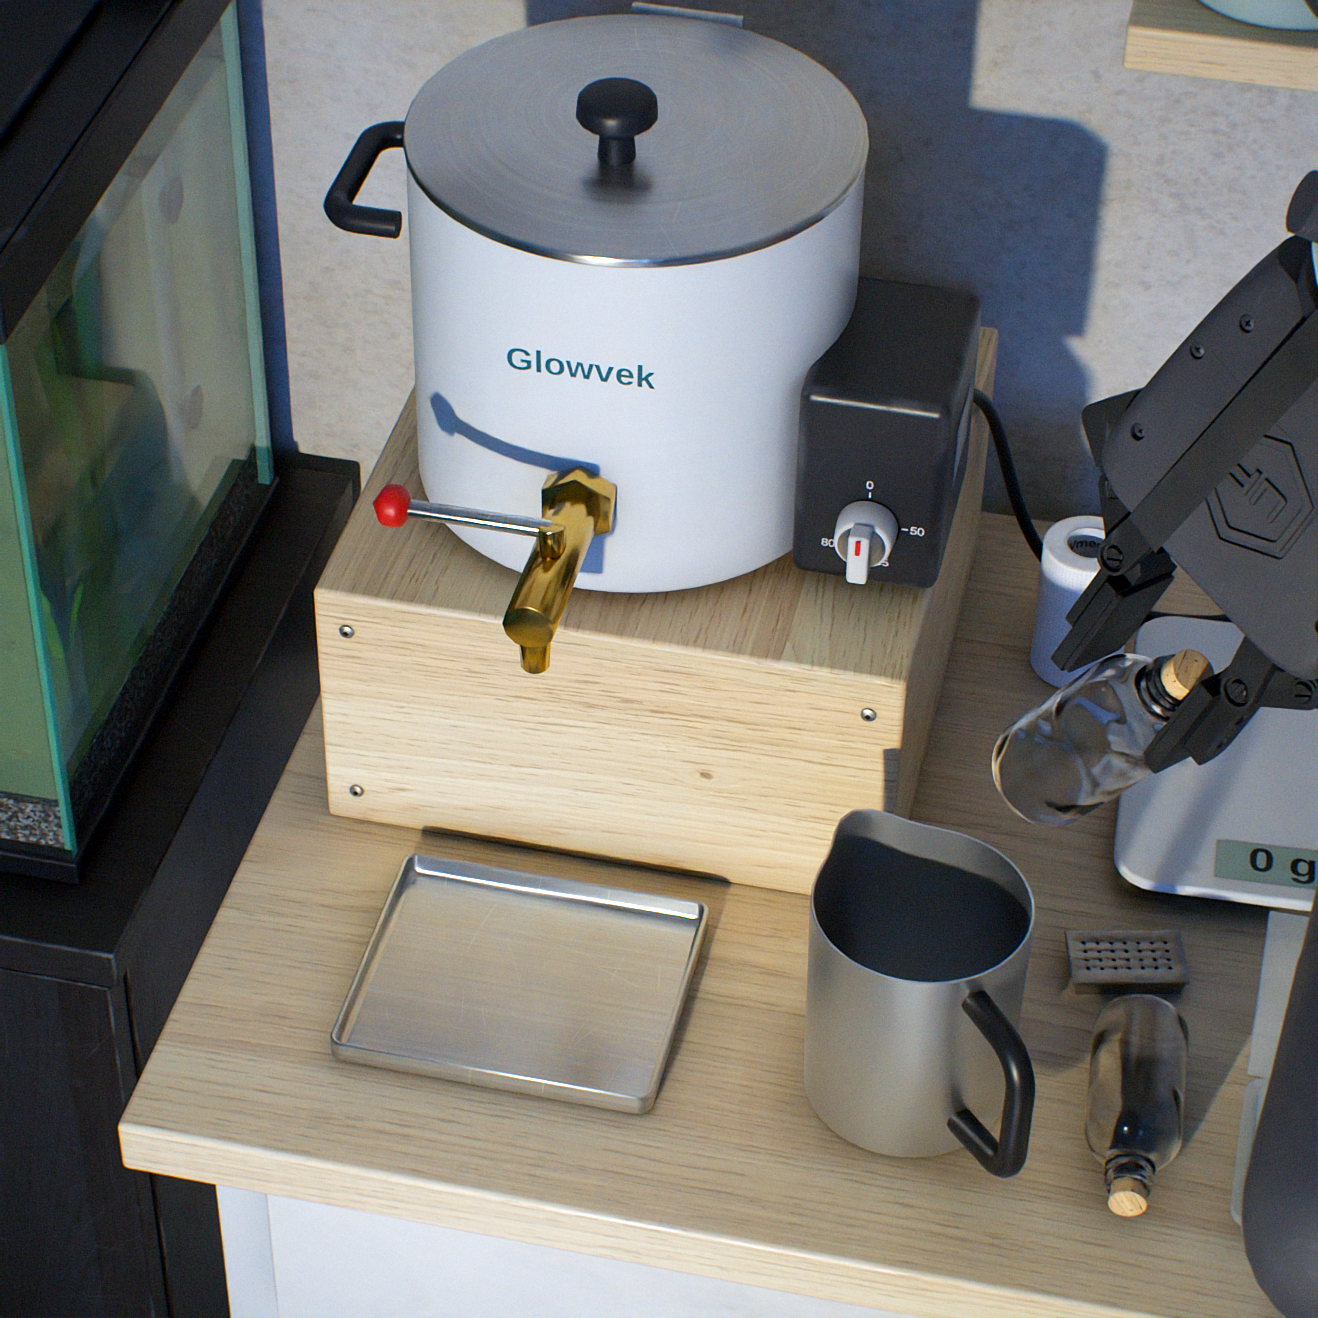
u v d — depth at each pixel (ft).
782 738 4.617
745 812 4.726
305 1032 4.593
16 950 4.923
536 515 4.548
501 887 4.805
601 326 4.307
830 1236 4.328
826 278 4.415
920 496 4.507
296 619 5.574
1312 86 4.271
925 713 4.911
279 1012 4.621
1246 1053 4.586
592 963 4.693
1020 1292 4.263
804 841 4.737
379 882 4.822
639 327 4.304
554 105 4.460
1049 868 4.862
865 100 5.134
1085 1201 4.379
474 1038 4.579
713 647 4.554
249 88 5.381
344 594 4.635
